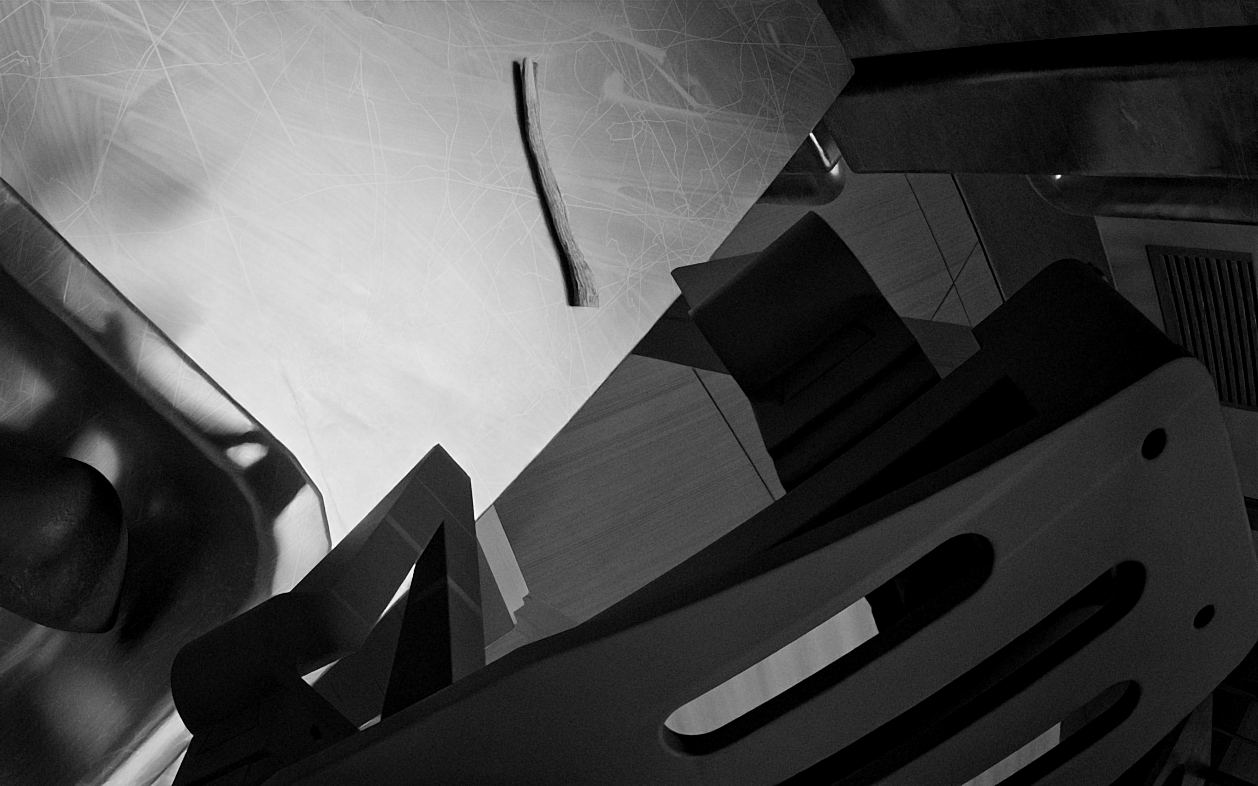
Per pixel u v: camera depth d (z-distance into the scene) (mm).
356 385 295
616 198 315
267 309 286
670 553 1407
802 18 335
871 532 67
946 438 77
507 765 83
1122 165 275
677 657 75
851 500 81
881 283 1498
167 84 273
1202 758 2024
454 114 297
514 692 79
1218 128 223
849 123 402
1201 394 55
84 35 265
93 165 269
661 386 1372
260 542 225
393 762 85
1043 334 72
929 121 357
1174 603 61
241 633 141
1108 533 61
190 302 280
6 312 261
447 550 182
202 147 277
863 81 382
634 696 77
